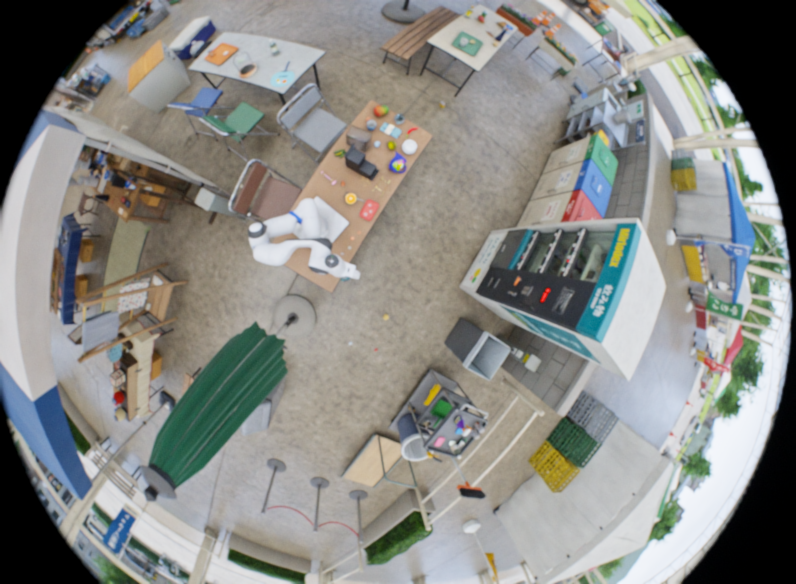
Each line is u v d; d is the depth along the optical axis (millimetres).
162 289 1920
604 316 889
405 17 1763
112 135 524
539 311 1350
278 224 1249
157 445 470
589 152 1690
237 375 965
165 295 1939
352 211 1714
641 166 1562
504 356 2197
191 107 1250
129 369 1481
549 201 2130
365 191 1697
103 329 1060
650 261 891
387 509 3255
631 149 1731
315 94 1484
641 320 956
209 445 639
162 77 1119
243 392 955
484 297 2146
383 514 3240
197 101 1431
